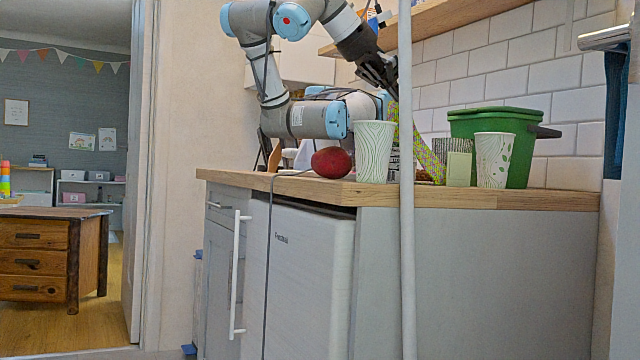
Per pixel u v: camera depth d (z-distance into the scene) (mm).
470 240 1000
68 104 6815
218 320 1779
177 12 2550
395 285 936
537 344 1084
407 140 917
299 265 1089
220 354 1738
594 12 1167
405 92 925
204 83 2619
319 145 1258
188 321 2645
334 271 946
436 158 1060
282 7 875
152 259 2544
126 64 7074
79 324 2949
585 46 561
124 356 2506
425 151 1051
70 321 2995
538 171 1287
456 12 1442
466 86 1536
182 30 2564
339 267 944
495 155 1039
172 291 2605
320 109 1004
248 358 1375
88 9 5354
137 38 2992
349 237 948
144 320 2579
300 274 1083
